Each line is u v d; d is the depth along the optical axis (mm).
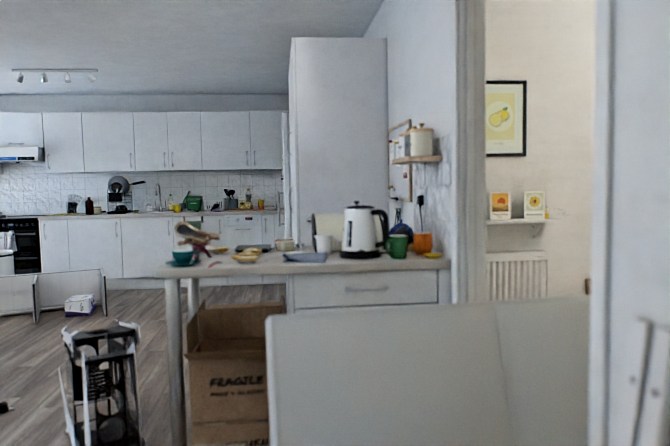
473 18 2064
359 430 1627
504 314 1790
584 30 2864
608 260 1162
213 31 4089
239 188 7010
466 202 2125
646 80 1036
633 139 1078
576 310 1839
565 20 2850
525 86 2834
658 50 1001
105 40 4278
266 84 6317
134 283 6463
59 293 5442
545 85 2864
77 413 2945
